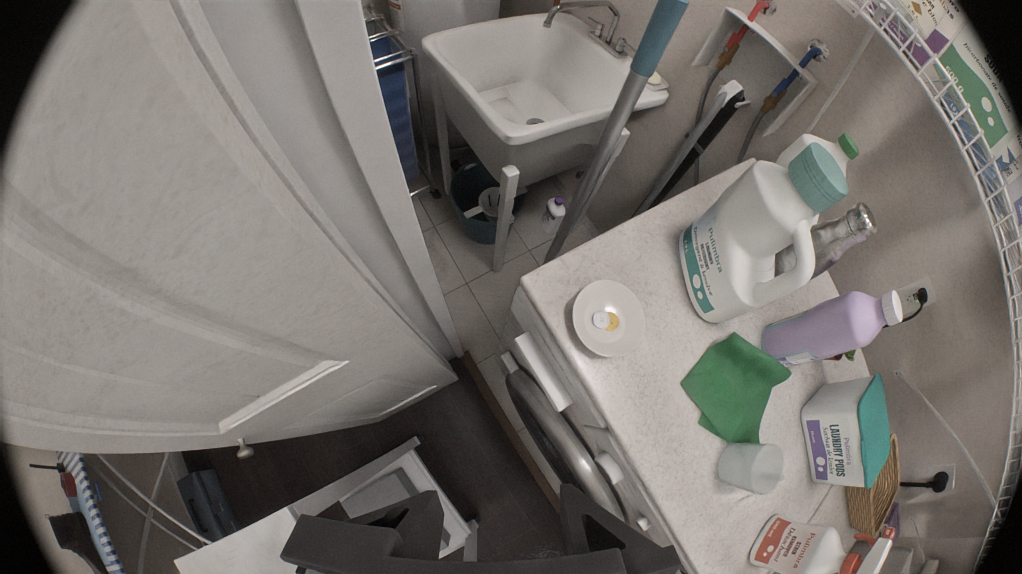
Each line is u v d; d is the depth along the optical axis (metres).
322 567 0.052
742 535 0.343
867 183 0.399
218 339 0.163
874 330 0.240
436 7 0.851
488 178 1.445
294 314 0.192
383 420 1.242
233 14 0.071
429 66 1.126
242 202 0.096
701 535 0.343
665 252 0.462
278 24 0.094
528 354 0.491
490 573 0.056
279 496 1.064
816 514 0.355
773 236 0.290
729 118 0.640
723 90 0.556
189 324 0.133
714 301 0.390
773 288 0.307
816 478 0.362
